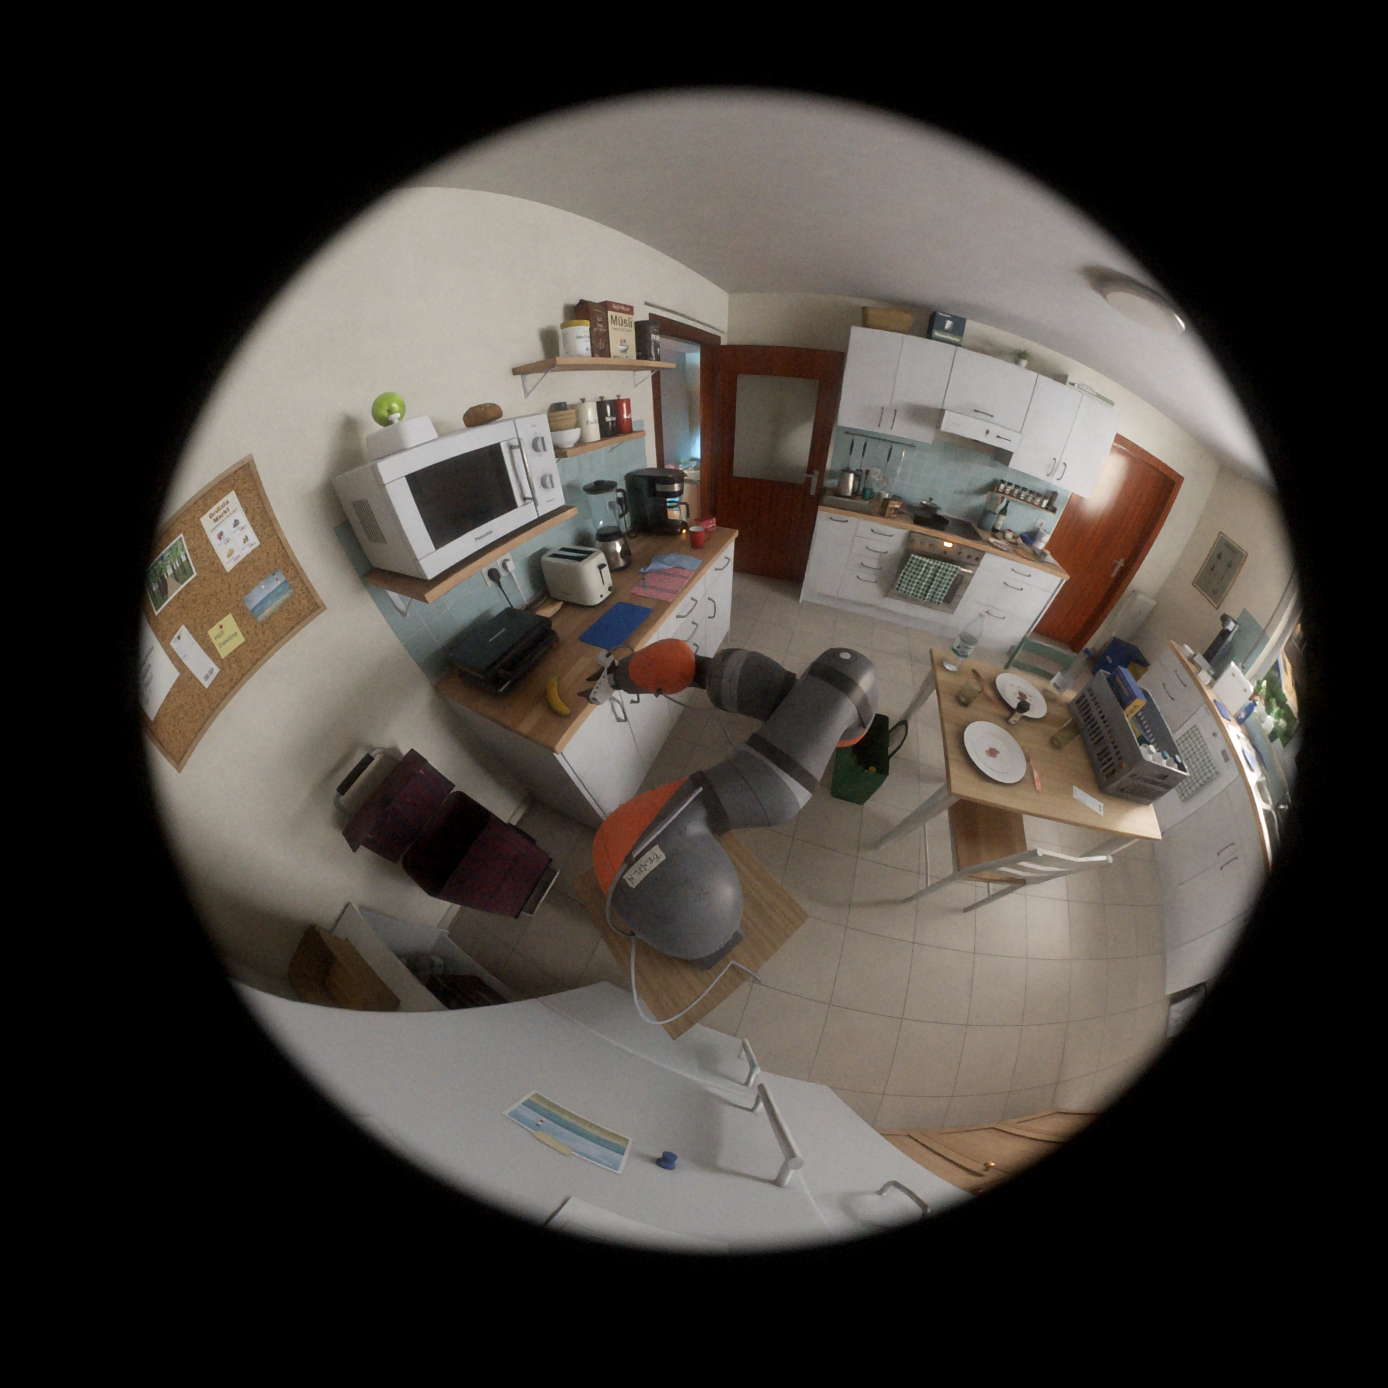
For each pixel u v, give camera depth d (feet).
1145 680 5.164
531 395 3.062
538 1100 0.690
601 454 4.577
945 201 1.186
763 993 3.358
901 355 5.206
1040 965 3.037
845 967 3.543
